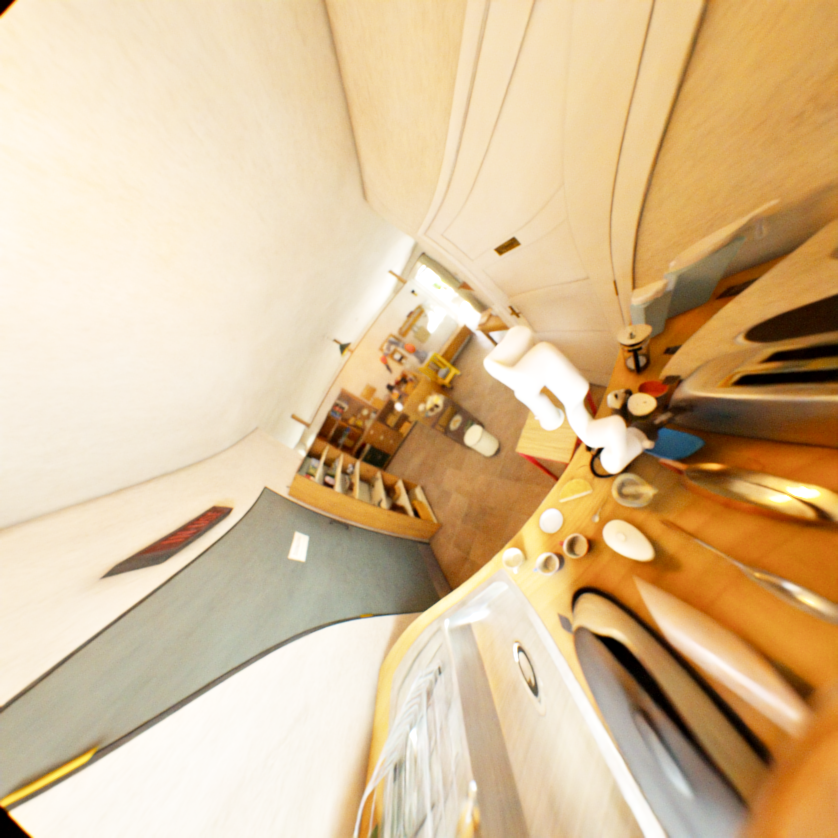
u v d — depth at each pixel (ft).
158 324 1.830
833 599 0.920
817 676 0.894
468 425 8.528
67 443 2.038
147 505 2.631
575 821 1.347
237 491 3.335
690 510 1.135
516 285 3.885
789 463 1.072
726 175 1.433
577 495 1.848
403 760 1.791
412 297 12.840
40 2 1.229
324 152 2.251
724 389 1.009
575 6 1.345
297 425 17.039
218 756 1.811
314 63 2.008
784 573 0.967
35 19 1.232
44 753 1.692
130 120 1.427
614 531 1.220
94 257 1.513
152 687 1.877
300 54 1.918
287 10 1.815
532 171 1.752
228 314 2.230
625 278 1.968
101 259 1.528
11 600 2.016
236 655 2.051
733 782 0.695
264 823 1.777
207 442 3.238
